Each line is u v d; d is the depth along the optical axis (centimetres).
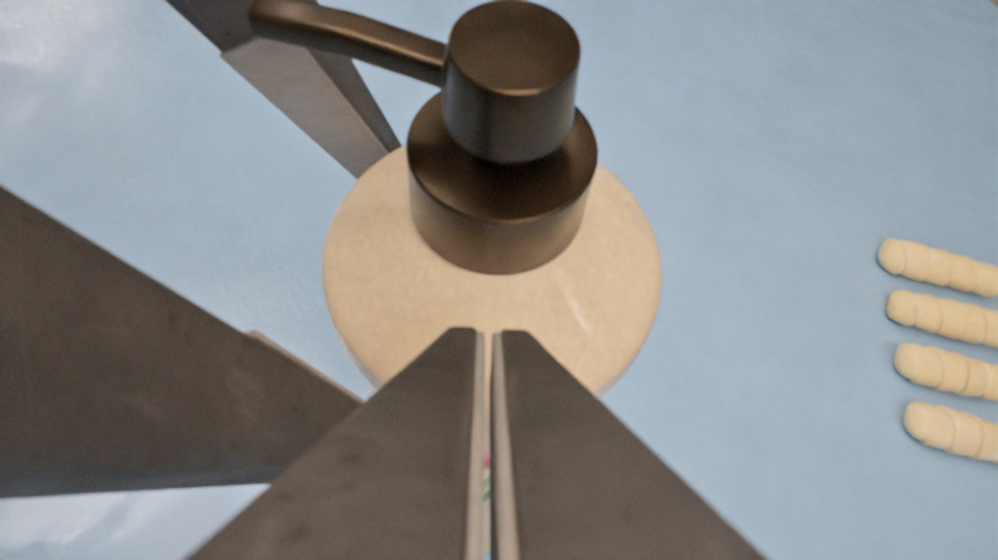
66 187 41.1
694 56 57.0
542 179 11.6
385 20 53.4
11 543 31.0
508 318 12.8
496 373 8.4
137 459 7.7
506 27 10.3
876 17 64.1
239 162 44.0
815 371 42.5
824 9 63.5
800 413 40.8
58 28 47.6
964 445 39.7
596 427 6.9
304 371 11.1
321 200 43.5
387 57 10.7
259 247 41.0
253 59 14.0
